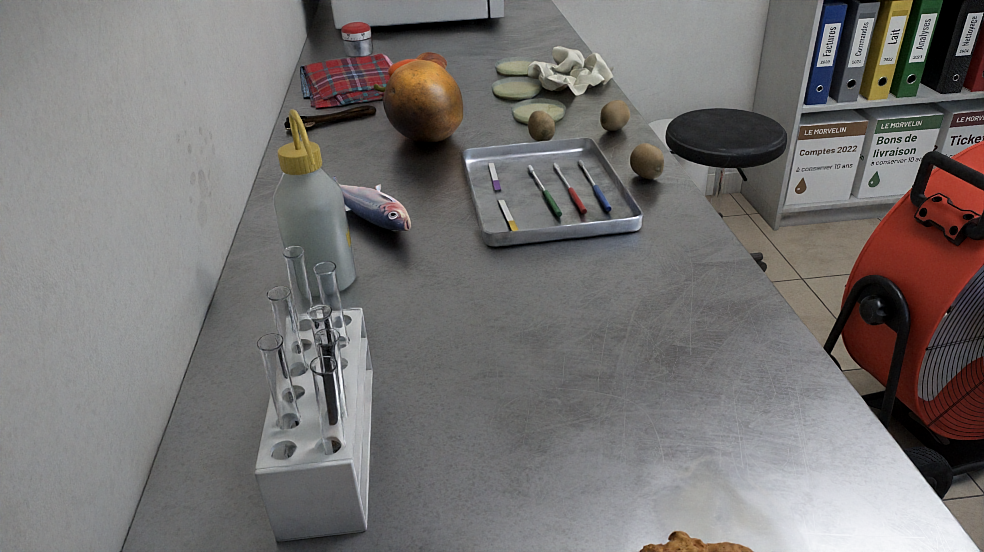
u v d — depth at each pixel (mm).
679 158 2475
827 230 2668
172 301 713
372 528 559
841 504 559
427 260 878
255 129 1131
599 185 1017
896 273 1484
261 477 513
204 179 852
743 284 808
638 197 989
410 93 1104
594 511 563
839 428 624
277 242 928
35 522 449
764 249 2578
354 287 836
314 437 537
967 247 1373
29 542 441
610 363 707
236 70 1049
